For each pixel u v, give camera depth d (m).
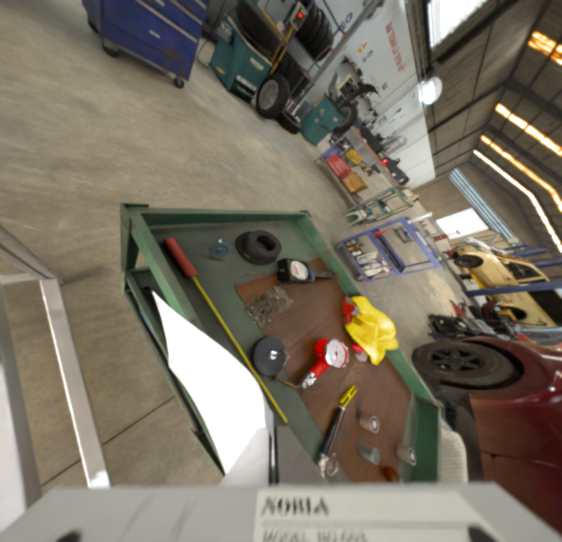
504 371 1.533
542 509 0.831
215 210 0.299
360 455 0.280
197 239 0.296
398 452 0.327
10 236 0.358
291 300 0.353
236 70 2.467
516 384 1.404
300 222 0.511
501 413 1.271
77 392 0.524
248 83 2.665
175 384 0.669
